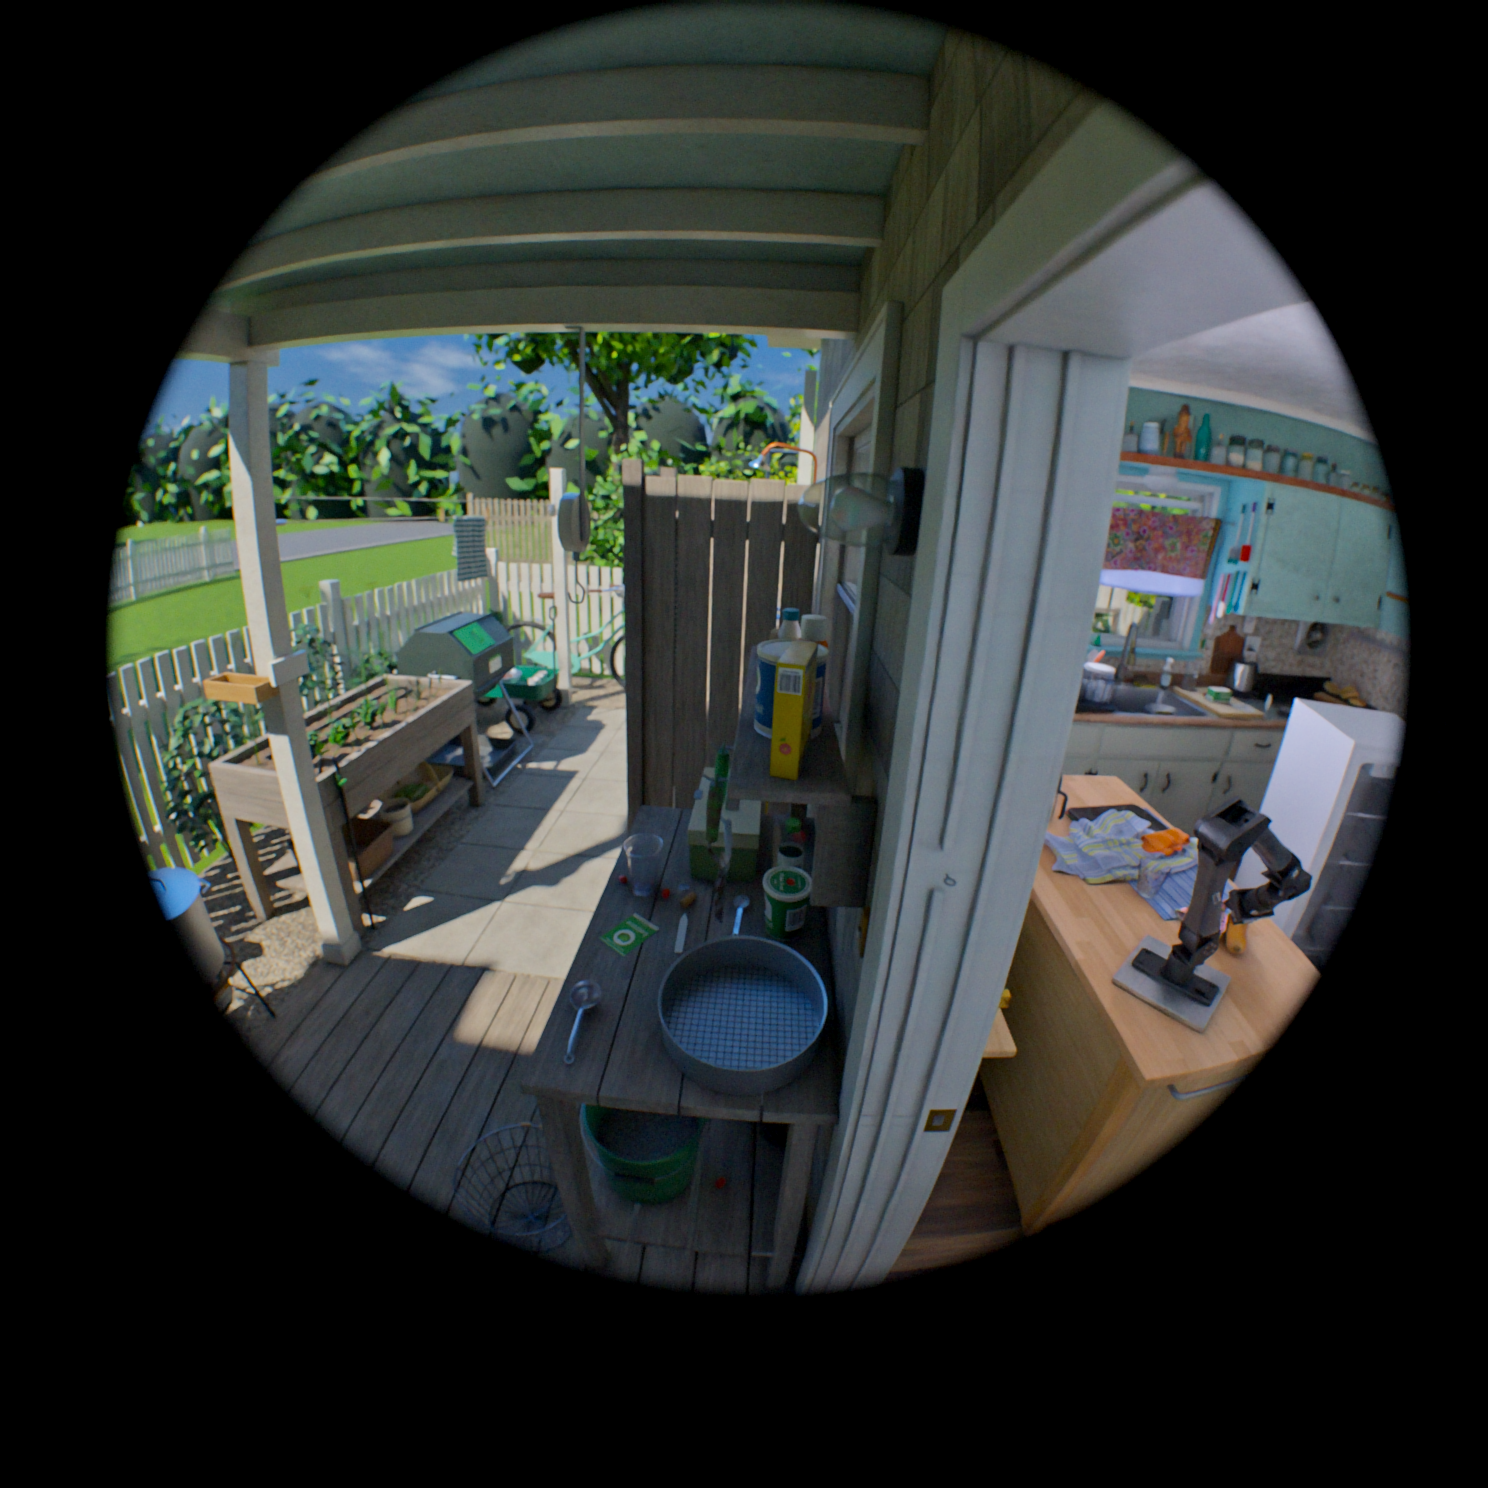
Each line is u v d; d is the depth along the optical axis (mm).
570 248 1362
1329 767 1600
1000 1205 1334
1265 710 2875
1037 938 1446
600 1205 1131
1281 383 2200
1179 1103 1014
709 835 976
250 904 2263
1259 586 2815
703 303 1408
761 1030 1039
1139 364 2371
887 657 867
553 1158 963
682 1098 896
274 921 2193
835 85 680
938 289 658
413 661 3341
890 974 715
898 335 875
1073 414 521
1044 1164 1193
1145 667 3280
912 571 741
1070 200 299
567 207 1069
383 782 2373
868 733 990
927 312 711
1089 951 1225
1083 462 543
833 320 1408
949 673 605
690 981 1147
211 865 2450
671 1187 1138
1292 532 2728
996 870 668
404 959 2124
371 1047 1711
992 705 613
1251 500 2804
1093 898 1410
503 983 2076
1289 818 1795
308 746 1880
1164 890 1430
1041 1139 1241
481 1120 1533
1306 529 2719
